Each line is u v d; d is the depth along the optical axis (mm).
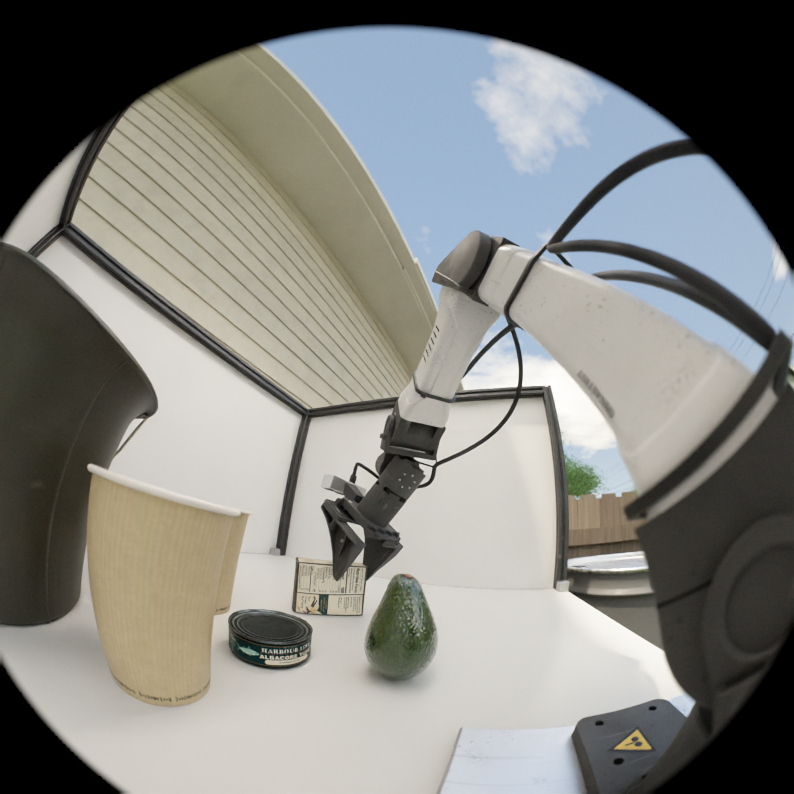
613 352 64
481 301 169
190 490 558
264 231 917
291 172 808
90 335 71
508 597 466
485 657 198
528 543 581
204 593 103
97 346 81
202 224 578
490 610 380
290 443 962
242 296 893
